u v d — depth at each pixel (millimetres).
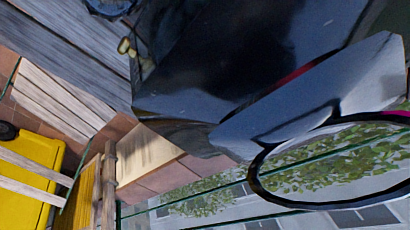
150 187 950
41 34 251
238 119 103
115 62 276
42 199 681
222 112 116
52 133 1269
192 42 108
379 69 73
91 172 1281
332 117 86
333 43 79
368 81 76
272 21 86
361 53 70
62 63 284
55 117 650
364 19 74
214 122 123
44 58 279
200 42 105
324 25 78
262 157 109
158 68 126
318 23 78
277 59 90
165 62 122
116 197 1114
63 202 733
